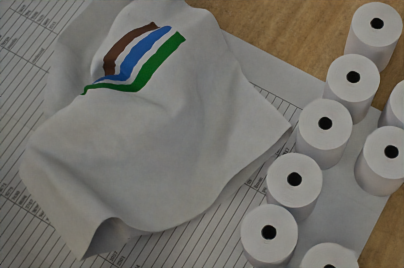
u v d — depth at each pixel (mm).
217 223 516
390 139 481
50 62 572
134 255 506
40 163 491
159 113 497
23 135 546
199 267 503
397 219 517
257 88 561
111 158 508
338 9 591
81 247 475
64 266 504
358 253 506
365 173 492
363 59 508
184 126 509
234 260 504
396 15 523
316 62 571
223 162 524
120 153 505
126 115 490
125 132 494
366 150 479
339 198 523
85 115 487
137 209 508
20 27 586
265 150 511
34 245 510
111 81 512
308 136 483
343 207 520
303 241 510
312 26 585
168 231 514
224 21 587
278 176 471
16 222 517
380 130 485
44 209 497
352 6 593
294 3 594
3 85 564
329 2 594
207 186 524
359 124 547
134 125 492
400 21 521
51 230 514
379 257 505
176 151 510
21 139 544
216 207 521
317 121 487
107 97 490
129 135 496
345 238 510
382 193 513
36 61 572
